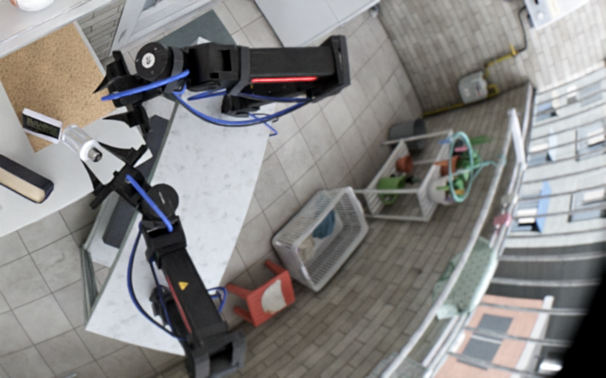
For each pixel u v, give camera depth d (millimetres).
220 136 822
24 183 565
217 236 742
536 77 568
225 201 770
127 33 1604
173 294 450
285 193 1559
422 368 264
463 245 572
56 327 1356
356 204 1283
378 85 1752
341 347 716
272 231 1496
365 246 1172
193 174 793
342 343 732
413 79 1728
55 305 1396
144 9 1431
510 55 770
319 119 1686
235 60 473
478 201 645
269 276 1413
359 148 1621
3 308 1383
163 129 1430
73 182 788
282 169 1602
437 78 1482
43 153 809
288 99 521
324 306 1021
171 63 488
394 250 958
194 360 314
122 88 523
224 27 1853
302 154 1624
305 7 1496
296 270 1281
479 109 1050
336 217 1470
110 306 689
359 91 1739
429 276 634
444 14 1287
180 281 442
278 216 1520
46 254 1481
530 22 548
